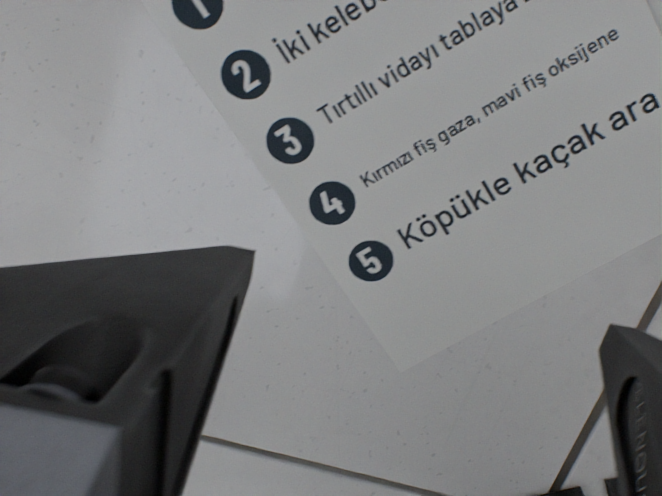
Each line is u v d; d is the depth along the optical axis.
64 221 0.228
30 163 0.221
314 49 0.210
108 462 0.053
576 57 0.211
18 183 0.224
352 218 0.228
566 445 0.262
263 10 0.206
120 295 0.086
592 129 0.219
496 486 0.268
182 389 0.077
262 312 0.241
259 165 0.222
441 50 0.210
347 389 0.252
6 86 0.213
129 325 0.078
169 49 0.210
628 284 0.239
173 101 0.215
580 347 0.247
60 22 0.207
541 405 0.255
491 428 0.259
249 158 0.222
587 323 0.244
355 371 0.249
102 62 0.211
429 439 0.260
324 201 0.226
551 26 0.208
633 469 0.102
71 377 0.063
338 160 0.221
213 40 0.208
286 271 0.236
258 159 0.221
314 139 0.219
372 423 0.257
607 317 0.243
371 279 0.236
